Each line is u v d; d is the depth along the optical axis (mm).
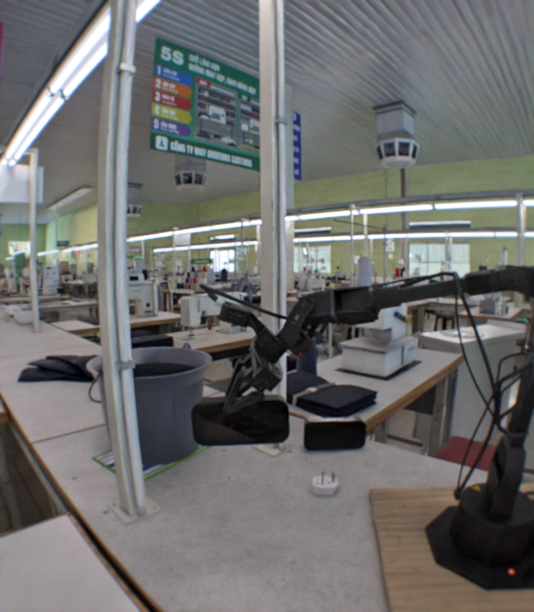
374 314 553
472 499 521
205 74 5610
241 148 6328
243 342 2394
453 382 2012
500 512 464
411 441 2508
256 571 517
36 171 2493
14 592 427
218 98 5858
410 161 7633
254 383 574
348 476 800
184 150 5504
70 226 21974
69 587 451
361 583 481
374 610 427
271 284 886
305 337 579
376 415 1147
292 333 576
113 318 606
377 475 796
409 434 2623
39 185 2559
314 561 537
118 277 590
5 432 1787
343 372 1641
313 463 866
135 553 543
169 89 5175
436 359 1815
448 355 1887
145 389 796
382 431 2210
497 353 2133
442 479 752
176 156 10462
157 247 18989
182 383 836
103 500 687
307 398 1205
